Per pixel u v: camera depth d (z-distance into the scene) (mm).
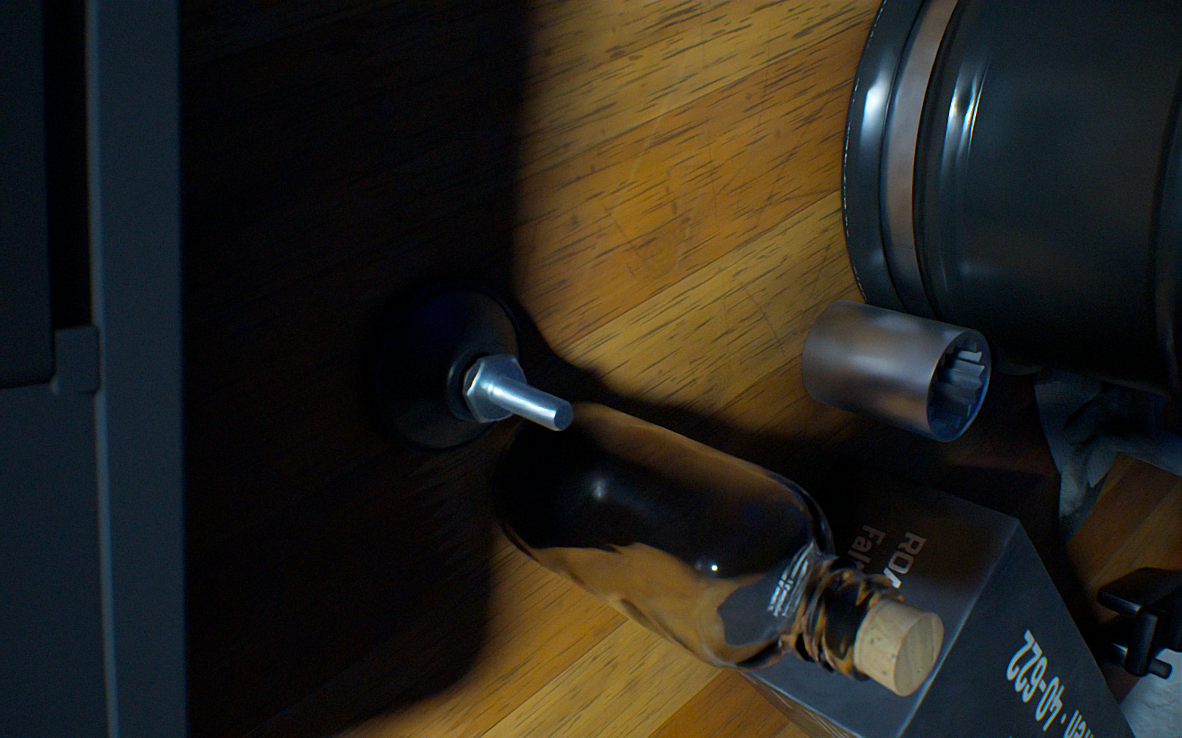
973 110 278
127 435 140
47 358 131
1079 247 266
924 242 295
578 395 261
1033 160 268
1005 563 299
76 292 135
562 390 257
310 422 214
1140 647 493
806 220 303
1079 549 488
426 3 209
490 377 214
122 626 146
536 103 232
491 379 214
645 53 249
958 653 293
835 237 314
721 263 284
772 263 297
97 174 130
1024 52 271
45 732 145
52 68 126
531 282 243
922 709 287
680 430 289
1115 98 253
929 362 288
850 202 307
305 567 221
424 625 246
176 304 140
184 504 148
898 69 297
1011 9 277
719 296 286
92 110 129
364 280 214
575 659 282
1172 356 259
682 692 316
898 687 186
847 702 294
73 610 144
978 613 295
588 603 280
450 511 243
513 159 231
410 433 223
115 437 139
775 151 287
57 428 137
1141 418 424
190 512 202
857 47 299
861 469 334
